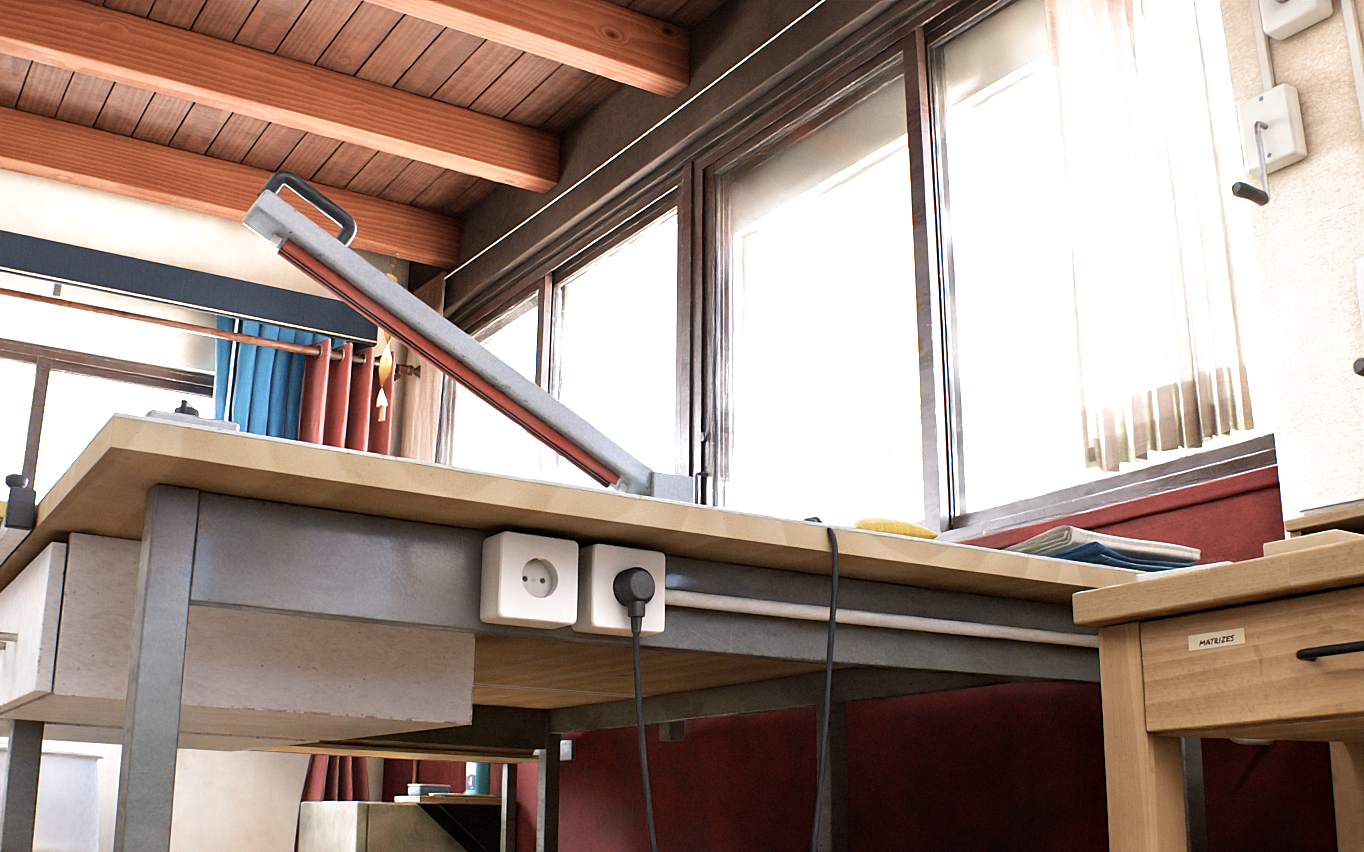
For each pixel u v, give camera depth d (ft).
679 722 10.302
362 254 16.791
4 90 12.982
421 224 15.602
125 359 15.001
